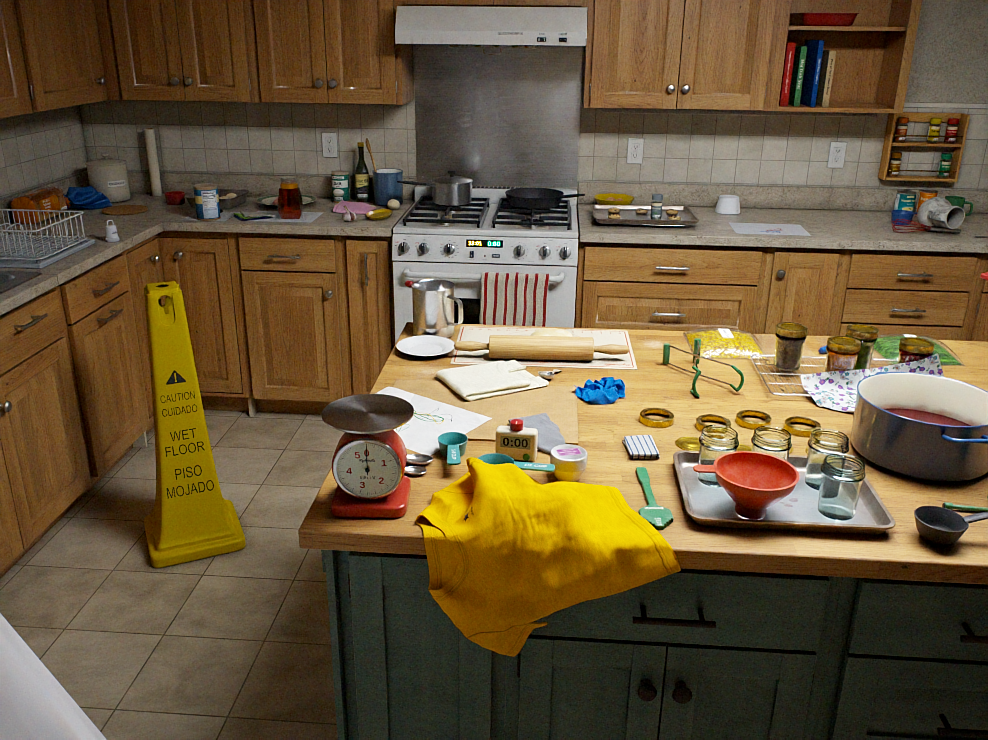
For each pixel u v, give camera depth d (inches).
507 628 58.25
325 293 146.79
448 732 64.76
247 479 137.81
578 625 60.03
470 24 136.50
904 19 140.83
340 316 150.23
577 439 70.13
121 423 135.64
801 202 159.00
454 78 156.28
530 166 160.82
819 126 154.53
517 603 57.83
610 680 61.89
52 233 129.83
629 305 144.75
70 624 104.49
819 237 138.35
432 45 154.56
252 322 151.04
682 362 86.78
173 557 115.45
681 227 144.22
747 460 61.44
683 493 60.70
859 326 83.14
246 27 144.89
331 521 58.67
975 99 151.25
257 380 154.96
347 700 65.04
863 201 158.08
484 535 56.64
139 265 141.86
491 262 140.48
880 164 155.75
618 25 139.68
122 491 133.96
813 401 78.10
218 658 99.17
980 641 55.98
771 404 77.39
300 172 164.70
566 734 63.95
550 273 140.68
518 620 57.90
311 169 164.34
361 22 142.49
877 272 139.53
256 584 112.23
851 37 148.97
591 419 74.12
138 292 141.22
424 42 137.41
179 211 152.50
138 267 141.46
